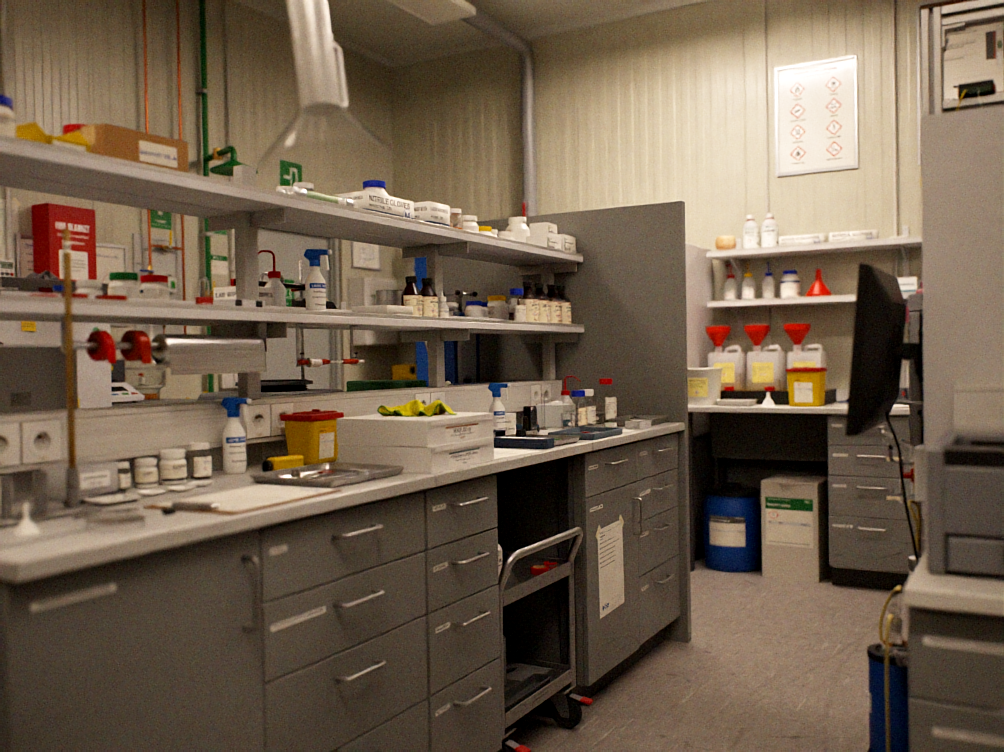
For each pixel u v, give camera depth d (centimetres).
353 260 640.9
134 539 148.2
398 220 283.9
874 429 453.7
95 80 467.8
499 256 372.1
